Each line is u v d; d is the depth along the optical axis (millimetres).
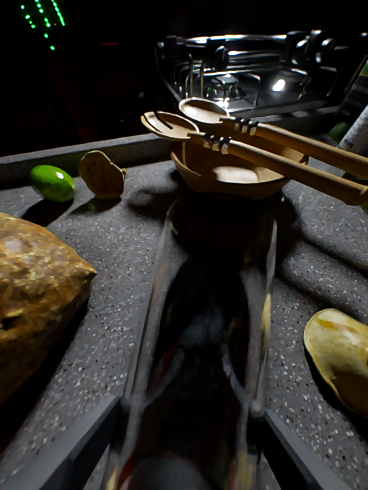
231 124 199
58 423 92
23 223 116
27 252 95
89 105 2606
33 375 106
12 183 248
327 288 133
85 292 120
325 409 91
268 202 198
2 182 247
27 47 3419
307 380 99
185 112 232
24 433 90
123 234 177
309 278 139
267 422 62
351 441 84
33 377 105
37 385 103
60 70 2217
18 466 83
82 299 118
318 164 245
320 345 103
